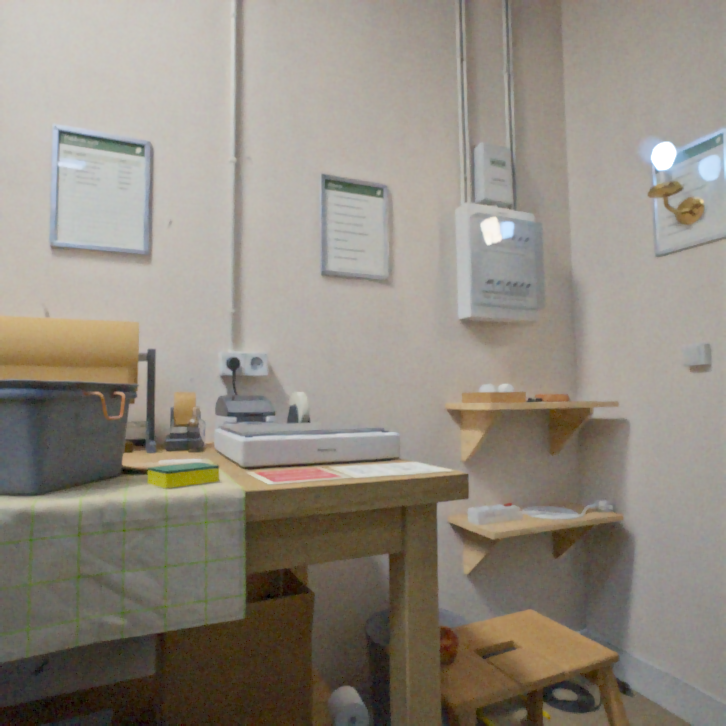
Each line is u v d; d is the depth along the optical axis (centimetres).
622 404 175.7
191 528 60.7
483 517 155.5
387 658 127.0
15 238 125.8
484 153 177.2
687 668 153.6
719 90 148.3
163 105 141.9
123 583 57.5
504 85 190.1
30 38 130.3
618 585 175.7
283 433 91.3
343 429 95.8
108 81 136.7
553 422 185.7
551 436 186.5
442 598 165.3
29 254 126.7
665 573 160.1
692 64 155.7
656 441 163.7
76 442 66.1
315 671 126.7
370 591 155.8
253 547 68.0
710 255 149.3
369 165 166.0
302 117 158.0
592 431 187.2
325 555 71.8
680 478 156.2
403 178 170.7
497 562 174.7
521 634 111.9
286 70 157.0
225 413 123.2
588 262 190.3
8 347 104.5
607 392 181.5
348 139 163.7
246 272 147.8
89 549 56.5
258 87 153.1
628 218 174.8
